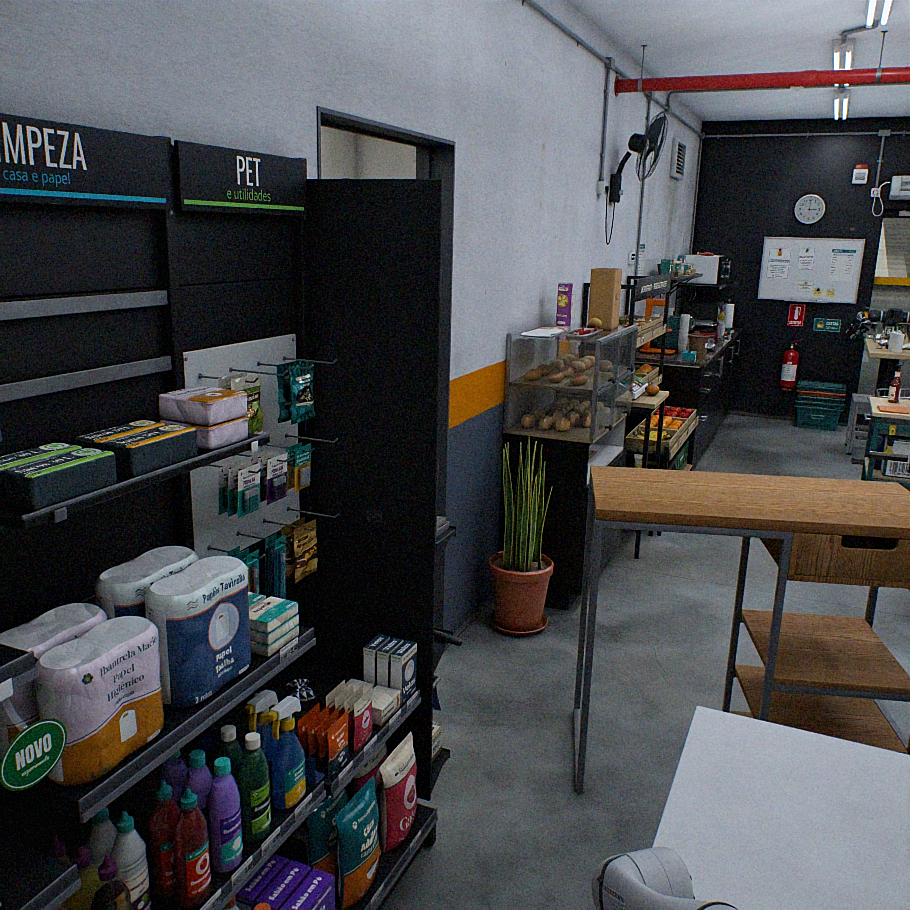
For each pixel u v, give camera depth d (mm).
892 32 4620
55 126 1480
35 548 1601
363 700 2121
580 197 4787
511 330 4005
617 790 2816
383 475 2330
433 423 2232
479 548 3972
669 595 4357
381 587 2416
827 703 2893
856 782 1708
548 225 4321
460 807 2713
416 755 2501
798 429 8251
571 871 2453
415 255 2145
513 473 4093
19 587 1579
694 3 4147
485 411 3820
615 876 990
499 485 4122
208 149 1841
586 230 4986
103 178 1590
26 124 1428
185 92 1866
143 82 1753
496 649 3747
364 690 2296
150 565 1611
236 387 1877
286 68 2185
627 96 5488
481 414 3779
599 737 3110
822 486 2837
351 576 2450
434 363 2192
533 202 4066
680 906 883
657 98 6328
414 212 2120
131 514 1820
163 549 1694
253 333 2132
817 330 8359
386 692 2289
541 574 3786
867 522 2485
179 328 1847
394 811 2274
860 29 4503
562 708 3294
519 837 2585
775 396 8656
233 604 1593
